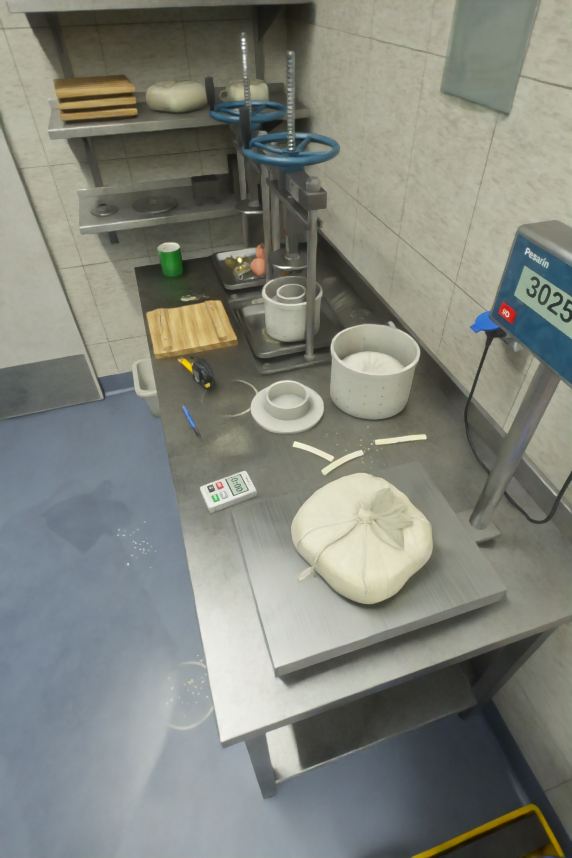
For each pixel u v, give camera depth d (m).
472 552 0.821
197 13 1.641
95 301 2.214
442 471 1.044
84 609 1.718
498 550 0.903
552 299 0.579
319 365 1.323
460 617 0.812
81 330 2.289
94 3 1.314
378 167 1.332
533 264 0.596
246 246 1.789
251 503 0.987
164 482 2.135
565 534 0.918
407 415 1.174
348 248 1.652
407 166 1.194
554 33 0.732
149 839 1.264
